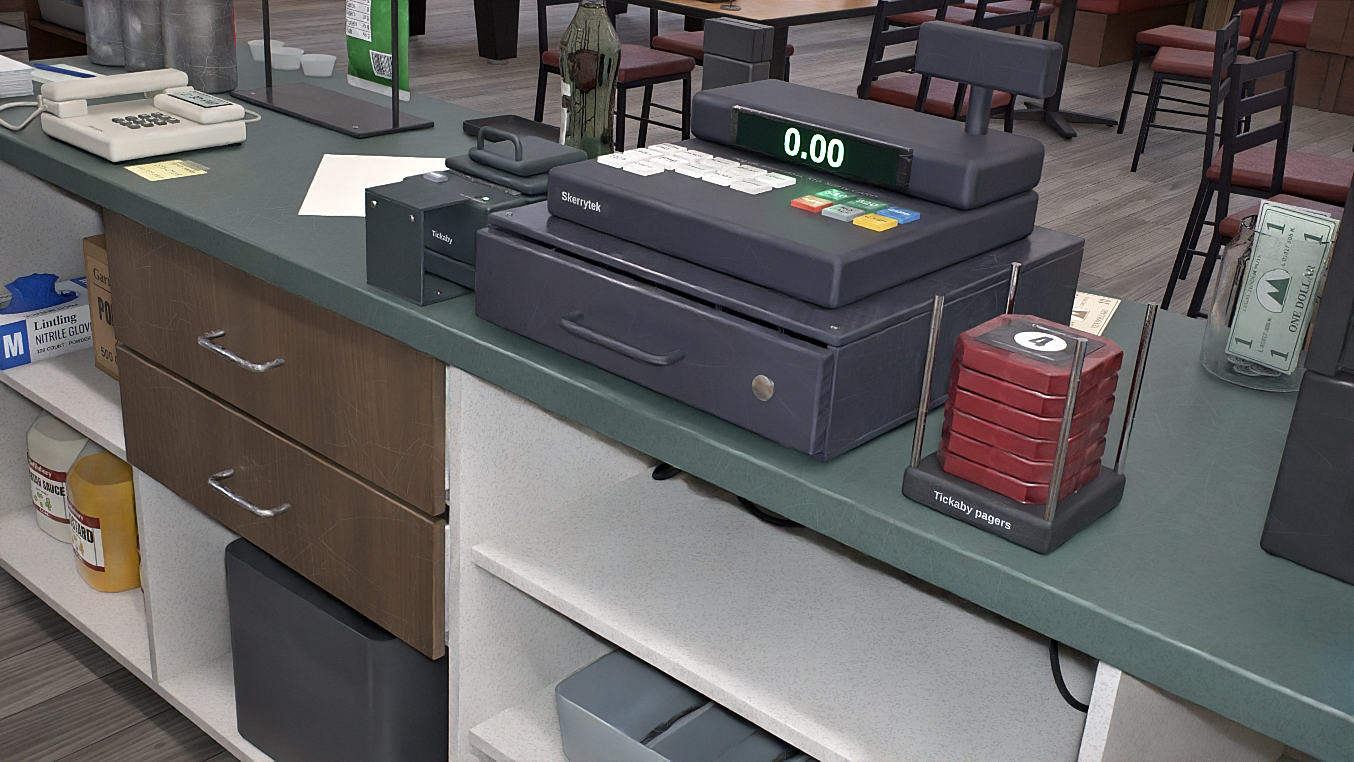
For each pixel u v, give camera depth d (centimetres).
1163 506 114.6
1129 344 148.3
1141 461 122.1
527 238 139.2
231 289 167.5
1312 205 381.6
